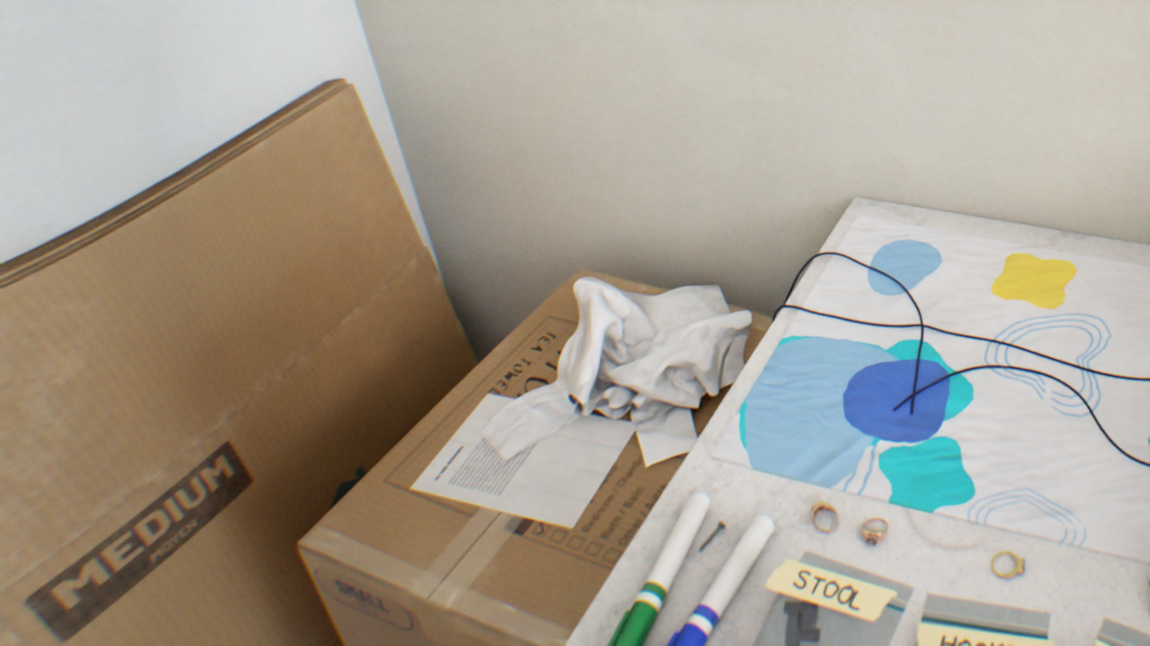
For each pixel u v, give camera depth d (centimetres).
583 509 90.9
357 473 115.0
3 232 87.0
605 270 127.7
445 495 92.2
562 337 111.1
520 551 87.1
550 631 80.3
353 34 119.4
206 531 98.6
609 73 112.2
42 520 87.7
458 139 124.6
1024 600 67.5
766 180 112.6
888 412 82.3
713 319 102.5
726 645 64.9
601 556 86.6
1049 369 86.1
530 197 125.5
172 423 95.4
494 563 86.0
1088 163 99.0
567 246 127.7
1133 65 92.6
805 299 94.8
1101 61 93.4
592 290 103.2
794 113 107.1
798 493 75.6
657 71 110.0
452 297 140.1
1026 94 97.5
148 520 94.1
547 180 123.2
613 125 115.7
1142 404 82.4
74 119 90.1
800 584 65.4
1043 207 103.1
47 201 89.2
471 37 115.9
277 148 106.0
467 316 141.1
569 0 109.0
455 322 130.0
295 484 107.4
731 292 122.7
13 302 84.7
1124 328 90.3
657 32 107.5
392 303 120.5
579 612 81.9
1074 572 69.2
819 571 66.3
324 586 89.5
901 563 70.2
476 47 116.4
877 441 79.7
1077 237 102.2
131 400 92.2
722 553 71.1
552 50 113.1
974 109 100.1
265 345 104.3
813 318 92.4
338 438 112.7
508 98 118.7
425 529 89.0
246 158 102.5
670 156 115.3
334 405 112.3
